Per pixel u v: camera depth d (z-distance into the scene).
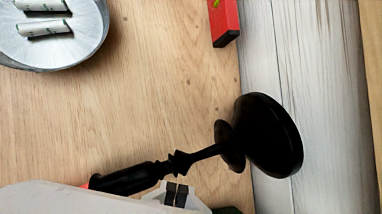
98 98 0.228
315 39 0.189
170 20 0.269
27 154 0.199
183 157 0.208
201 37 0.287
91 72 0.226
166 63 0.264
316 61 0.190
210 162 0.284
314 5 0.186
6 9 0.189
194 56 0.281
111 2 0.239
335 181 0.184
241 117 0.225
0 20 0.186
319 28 0.184
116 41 0.239
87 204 0.087
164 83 0.261
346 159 0.173
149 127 0.251
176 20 0.273
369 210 0.160
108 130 0.231
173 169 0.201
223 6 0.250
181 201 0.133
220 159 0.291
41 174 0.203
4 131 0.193
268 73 0.255
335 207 0.187
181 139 0.268
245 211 0.305
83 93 0.222
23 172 0.197
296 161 0.180
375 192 0.154
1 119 0.192
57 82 0.213
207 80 0.288
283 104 0.236
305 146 0.212
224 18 0.251
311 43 0.193
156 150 0.253
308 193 0.215
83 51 0.214
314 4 0.186
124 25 0.244
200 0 0.290
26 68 0.171
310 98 0.200
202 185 0.277
